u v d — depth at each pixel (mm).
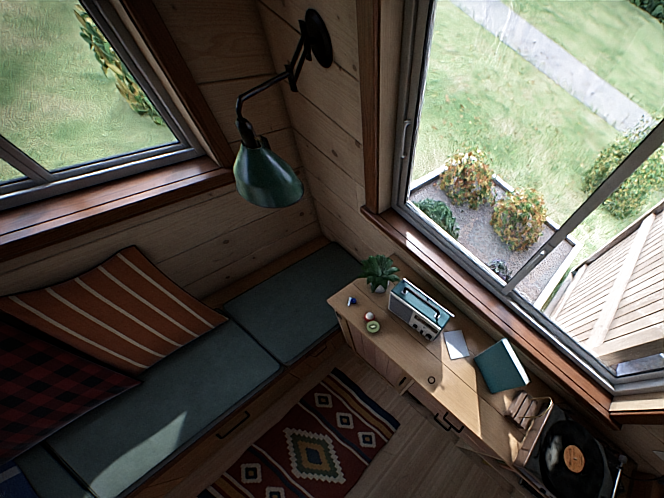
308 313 1252
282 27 688
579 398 945
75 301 770
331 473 1381
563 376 946
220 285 1222
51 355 769
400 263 1126
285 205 603
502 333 973
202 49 670
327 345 1409
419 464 1529
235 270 1230
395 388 1512
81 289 774
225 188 945
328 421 1479
